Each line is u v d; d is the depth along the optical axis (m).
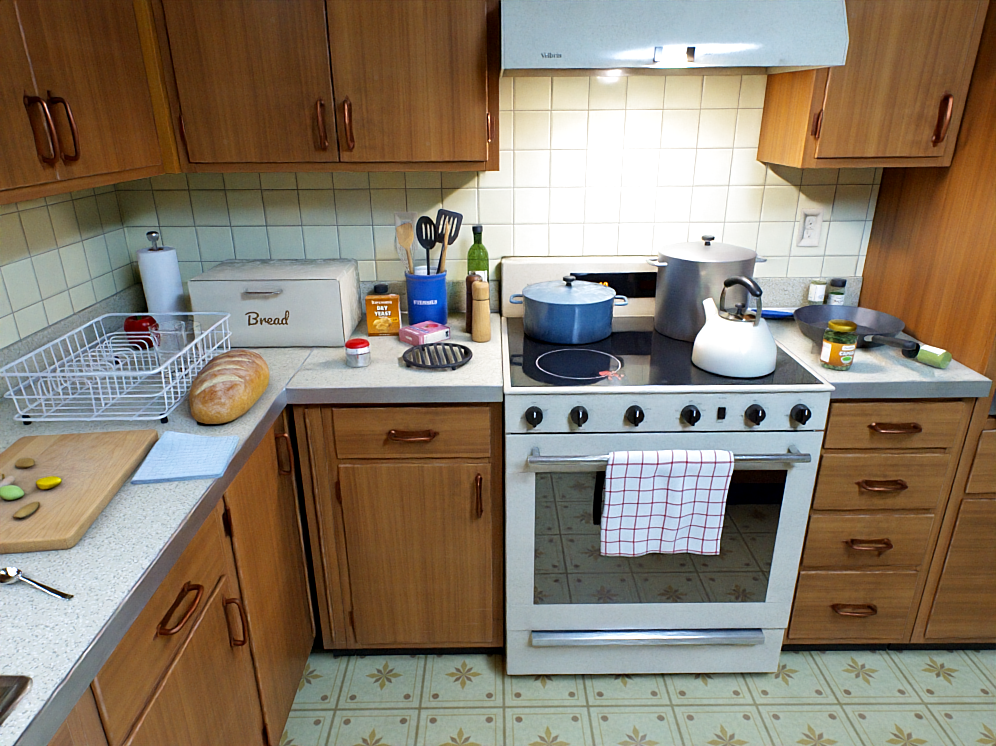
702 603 1.758
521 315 2.075
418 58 1.593
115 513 1.076
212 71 1.600
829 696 1.847
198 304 1.772
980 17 1.583
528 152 1.970
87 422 1.392
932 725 1.762
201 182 1.993
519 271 2.025
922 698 1.841
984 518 1.733
